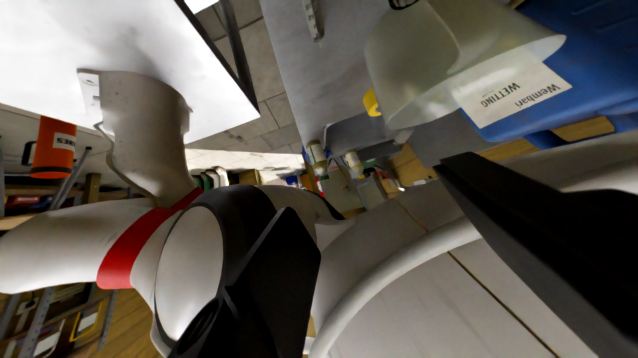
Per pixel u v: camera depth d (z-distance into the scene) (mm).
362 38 341
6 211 2190
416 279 90
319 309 121
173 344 104
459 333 81
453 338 81
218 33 1073
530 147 587
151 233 260
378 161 1429
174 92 457
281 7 260
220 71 439
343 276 115
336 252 129
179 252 105
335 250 131
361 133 1005
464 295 81
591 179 65
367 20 315
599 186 64
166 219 278
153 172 367
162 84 436
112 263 244
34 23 335
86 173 2205
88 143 1737
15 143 1619
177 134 429
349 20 304
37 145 1129
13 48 363
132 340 2755
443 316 83
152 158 367
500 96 448
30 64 385
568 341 71
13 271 253
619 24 361
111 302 2353
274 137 2413
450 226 80
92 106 465
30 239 258
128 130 378
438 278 86
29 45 359
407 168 1139
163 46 373
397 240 102
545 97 396
